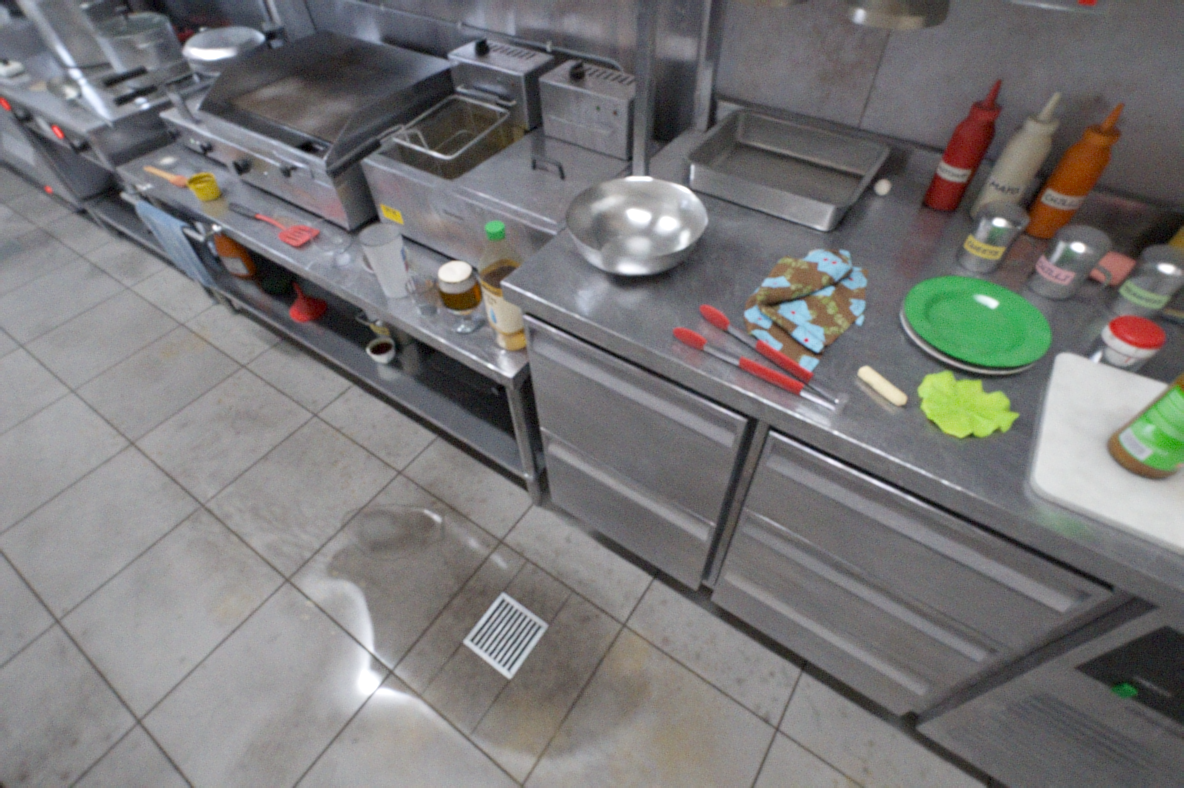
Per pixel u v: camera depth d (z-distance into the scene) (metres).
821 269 0.897
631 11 1.244
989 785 1.186
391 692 1.327
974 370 0.771
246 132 1.441
